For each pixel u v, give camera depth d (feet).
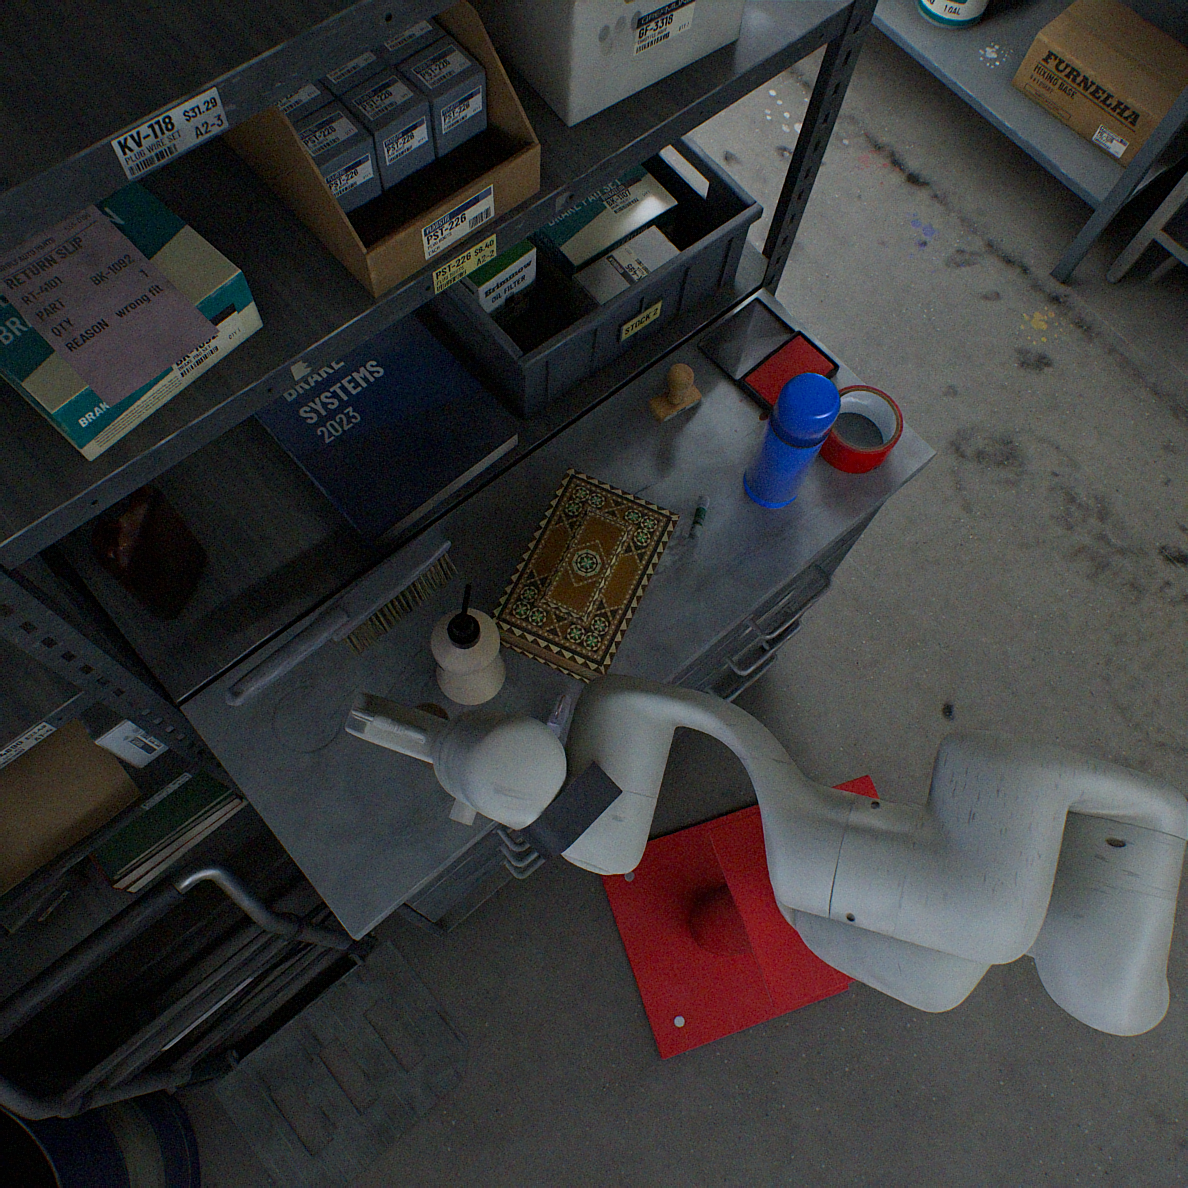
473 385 4.006
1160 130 6.844
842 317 7.999
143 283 2.380
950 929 2.085
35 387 2.276
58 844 3.993
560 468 4.017
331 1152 5.810
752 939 4.021
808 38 3.114
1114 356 8.028
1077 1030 6.294
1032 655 7.124
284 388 2.656
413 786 3.560
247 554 3.816
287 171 2.564
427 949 6.227
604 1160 5.894
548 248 4.170
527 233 2.878
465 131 2.729
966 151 8.655
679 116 2.954
